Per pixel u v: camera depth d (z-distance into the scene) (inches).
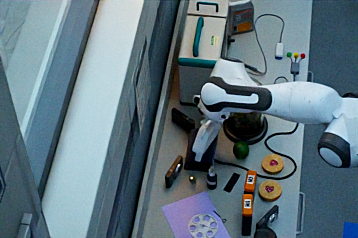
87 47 84.51
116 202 87.81
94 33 85.68
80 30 83.89
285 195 103.92
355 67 161.97
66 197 73.59
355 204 142.95
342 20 169.82
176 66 117.36
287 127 110.38
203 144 98.87
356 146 84.34
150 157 103.05
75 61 81.37
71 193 73.84
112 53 83.92
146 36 95.39
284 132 109.54
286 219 101.81
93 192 73.85
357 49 164.85
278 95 89.34
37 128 76.43
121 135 87.12
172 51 113.71
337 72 161.28
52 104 78.12
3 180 49.47
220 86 93.66
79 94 80.76
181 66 106.82
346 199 143.62
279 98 89.24
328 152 84.92
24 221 54.13
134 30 85.80
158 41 106.35
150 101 104.36
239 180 105.46
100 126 78.32
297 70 115.56
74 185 74.35
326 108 85.79
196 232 100.52
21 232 53.62
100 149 76.70
